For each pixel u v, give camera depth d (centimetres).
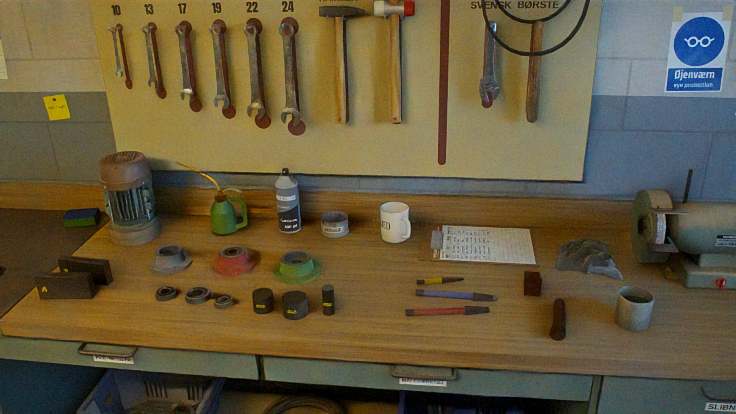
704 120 170.8
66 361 158.1
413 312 147.2
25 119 198.4
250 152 188.2
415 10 165.2
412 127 178.5
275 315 149.4
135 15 175.5
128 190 177.7
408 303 152.7
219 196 186.6
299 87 178.0
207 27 174.3
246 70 177.9
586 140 173.4
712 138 172.5
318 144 184.3
